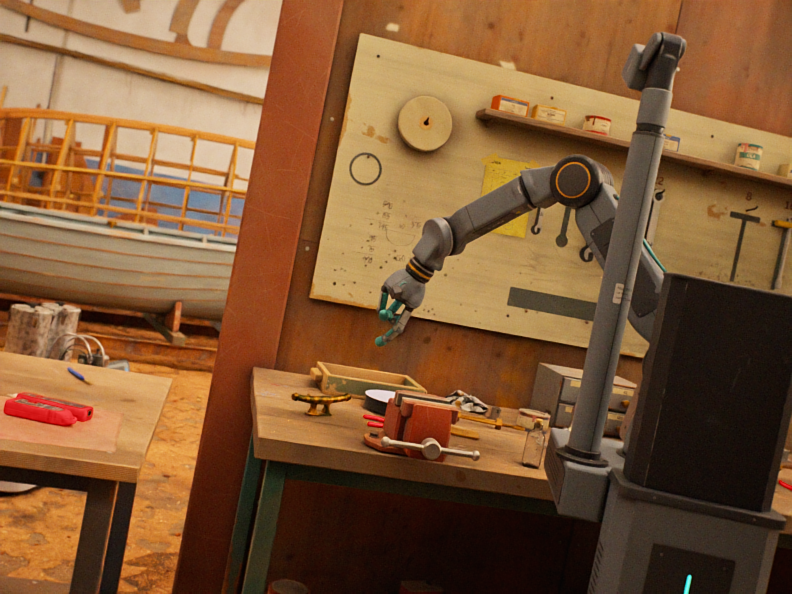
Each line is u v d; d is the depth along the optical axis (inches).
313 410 75.45
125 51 457.95
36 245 231.50
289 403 78.68
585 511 54.55
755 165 99.51
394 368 97.93
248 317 93.28
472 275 97.76
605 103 98.93
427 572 100.65
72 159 374.34
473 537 101.32
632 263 55.82
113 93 458.60
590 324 100.83
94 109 457.53
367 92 93.92
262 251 92.97
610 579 51.38
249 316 93.29
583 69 99.05
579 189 64.05
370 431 73.86
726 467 50.78
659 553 50.59
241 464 94.46
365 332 96.98
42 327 135.58
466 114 96.11
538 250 98.93
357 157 94.29
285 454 65.76
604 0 98.82
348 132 93.90
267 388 83.49
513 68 97.51
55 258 234.88
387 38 94.70
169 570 118.61
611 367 56.17
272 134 92.15
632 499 50.89
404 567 100.09
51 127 454.41
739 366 50.54
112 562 88.05
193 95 466.06
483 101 96.33
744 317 50.43
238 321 93.12
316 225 94.98
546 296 99.55
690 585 50.49
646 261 61.69
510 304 98.84
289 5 91.37
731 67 102.33
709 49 101.64
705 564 50.37
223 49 466.92
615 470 54.29
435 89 95.24
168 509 141.98
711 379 50.70
